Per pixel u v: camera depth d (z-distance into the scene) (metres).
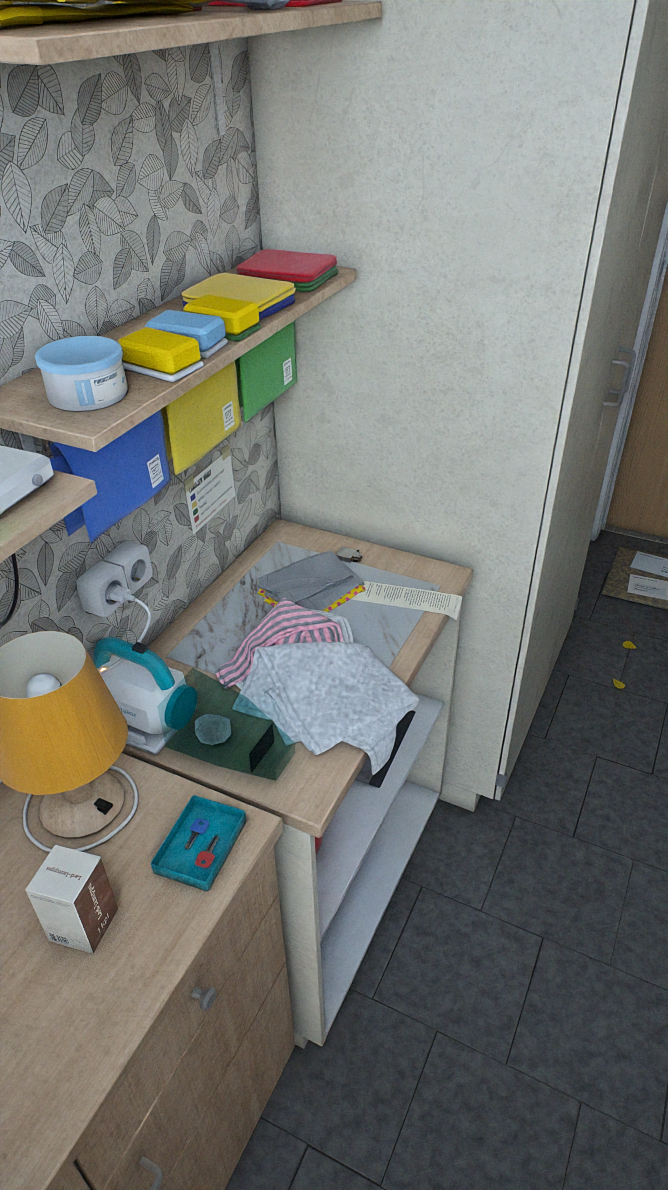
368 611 1.528
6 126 0.920
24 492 0.850
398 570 1.633
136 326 1.167
